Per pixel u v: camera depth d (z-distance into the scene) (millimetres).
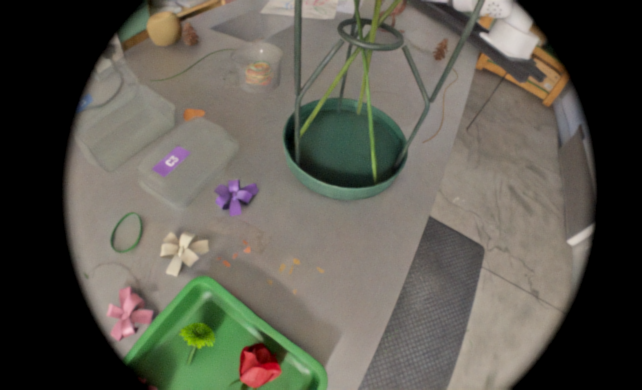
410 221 299
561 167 1767
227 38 511
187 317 209
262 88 415
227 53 473
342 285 247
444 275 1174
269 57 477
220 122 357
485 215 1422
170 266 228
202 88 400
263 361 178
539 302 1140
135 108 358
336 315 231
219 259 247
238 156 325
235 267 245
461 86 507
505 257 1275
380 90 452
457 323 1048
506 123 2021
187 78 413
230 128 353
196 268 238
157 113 355
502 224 1399
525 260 1277
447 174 1570
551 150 1915
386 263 266
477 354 982
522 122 2081
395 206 309
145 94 379
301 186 310
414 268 1179
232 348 201
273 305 229
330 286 246
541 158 1823
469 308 1094
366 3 754
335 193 288
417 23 703
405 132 392
